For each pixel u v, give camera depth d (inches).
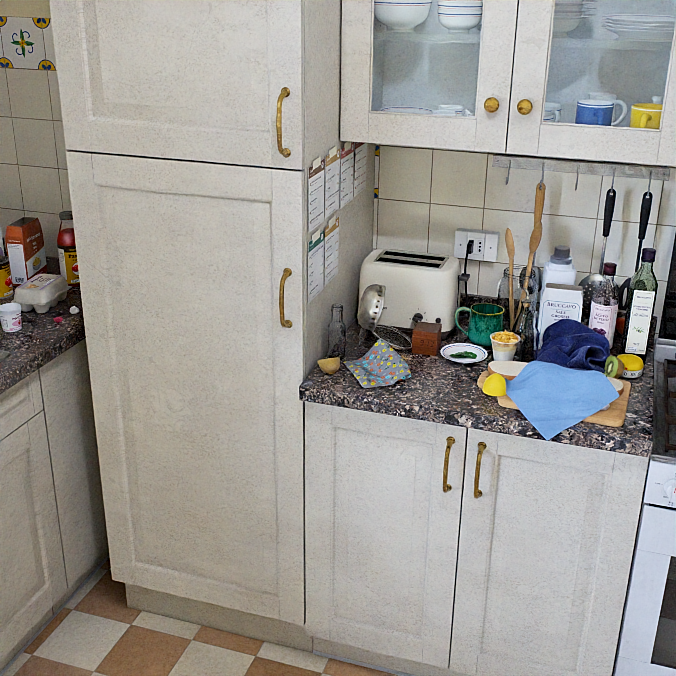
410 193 97.91
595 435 75.22
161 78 77.28
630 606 81.06
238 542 94.24
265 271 81.36
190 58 75.76
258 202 79.07
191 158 79.19
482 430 80.18
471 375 85.11
